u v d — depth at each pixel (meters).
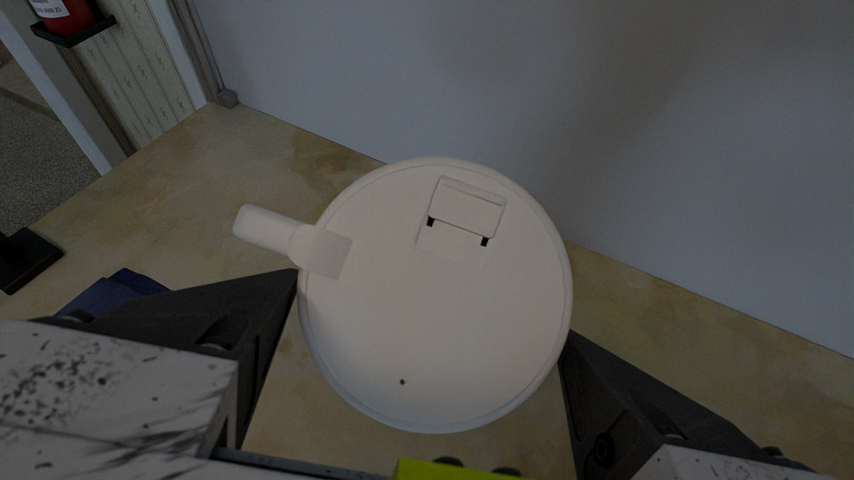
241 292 0.126
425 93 0.464
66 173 1.776
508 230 0.141
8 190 1.722
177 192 0.547
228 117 0.632
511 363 0.139
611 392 0.123
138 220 0.521
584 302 0.455
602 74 0.359
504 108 0.427
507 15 0.365
